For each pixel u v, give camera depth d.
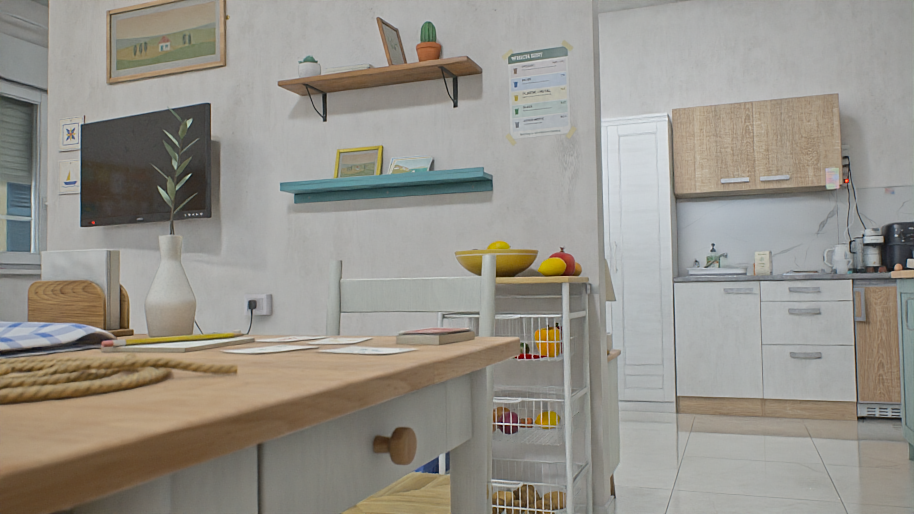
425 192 2.631
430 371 0.663
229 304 2.927
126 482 0.332
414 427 0.714
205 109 2.788
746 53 5.033
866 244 4.470
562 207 2.467
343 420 0.586
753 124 4.703
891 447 3.550
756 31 5.015
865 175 4.755
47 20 5.081
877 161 4.734
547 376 2.467
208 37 2.995
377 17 2.576
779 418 4.357
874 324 4.212
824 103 4.561
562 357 2.177
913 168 4.661
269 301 2.840
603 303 2.477
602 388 2.410
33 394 0.443
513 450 2.500
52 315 1.088
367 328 2.709
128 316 1.112
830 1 4.859
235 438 0.404
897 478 2.996
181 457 0.365
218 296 2.947
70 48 3.271
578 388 2.380
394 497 1.276
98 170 3.049
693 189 4.819
